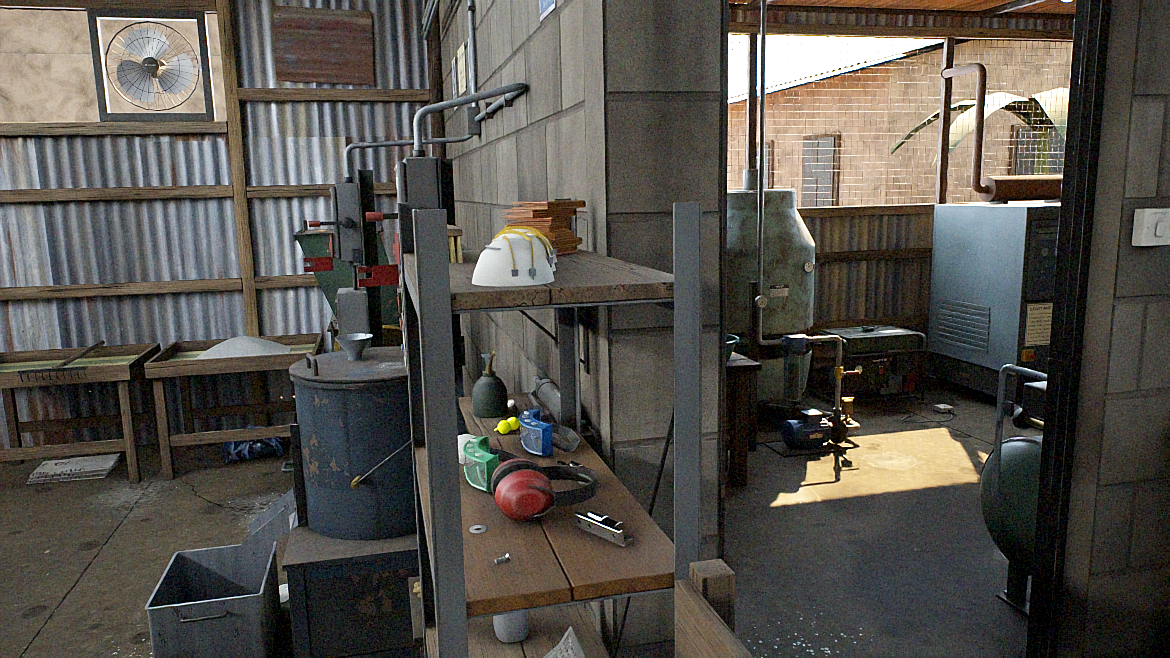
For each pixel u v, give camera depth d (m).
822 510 3.753
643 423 1.728
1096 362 2.021
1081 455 2.083
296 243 5.025
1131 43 1.875
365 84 4.966
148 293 4.808
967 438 4.746
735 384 3.982
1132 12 1.867
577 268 1.262
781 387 4.975
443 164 2.306
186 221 4.850
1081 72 1.960
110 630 2.853
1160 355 2.029
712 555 1.818
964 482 4.059
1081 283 2.025
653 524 1.290
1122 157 1.916
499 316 3.231
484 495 1.430
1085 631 2.117
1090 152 1.970
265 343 4.628
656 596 1.802
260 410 4.945
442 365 0.999
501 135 2.893
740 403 4.002
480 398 1.980
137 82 4.651
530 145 2.376
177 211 4.830
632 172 1.635
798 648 2.645
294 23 4.804
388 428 2.488
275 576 2.858
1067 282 2.039
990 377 5.331
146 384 4.950
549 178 2.143
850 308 6.002
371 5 4.906
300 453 2.608
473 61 3.387
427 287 0.980
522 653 1.662
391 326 3.577
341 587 2.444
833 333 5.510
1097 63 1.934
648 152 1.636
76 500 4.093
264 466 4.541
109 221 4.760
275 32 4.778
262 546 2.621
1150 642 2.177
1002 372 2.539
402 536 2.554
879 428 4.977
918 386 5.968
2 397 4.777
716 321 1.730
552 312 2.214
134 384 4.931
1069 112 2.016
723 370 1.923
